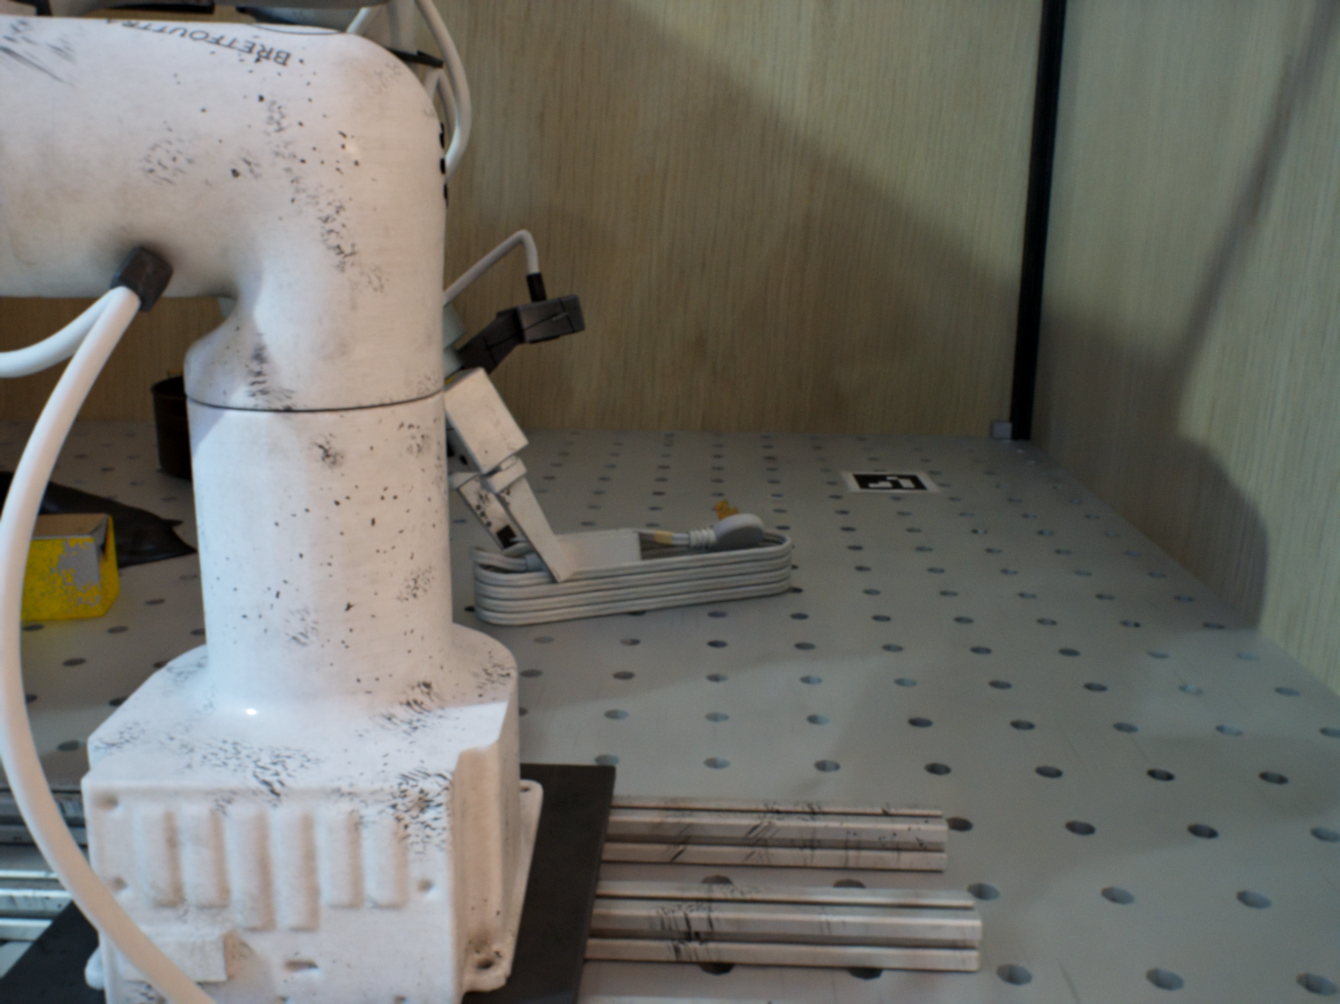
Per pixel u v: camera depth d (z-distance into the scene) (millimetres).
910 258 1313
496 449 706
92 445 1261
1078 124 1179
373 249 358
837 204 1302
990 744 609
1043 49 1239
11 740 288
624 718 634
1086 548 939
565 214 1315
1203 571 859
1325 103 699
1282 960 441
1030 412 1328
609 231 1318
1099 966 436
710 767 593
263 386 360
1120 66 1058
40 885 442
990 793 560
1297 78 733
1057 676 694
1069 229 1202
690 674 691
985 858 506
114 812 352
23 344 1372
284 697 383
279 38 355
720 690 670
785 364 1345
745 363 1347
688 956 434
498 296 1339
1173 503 917
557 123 1293
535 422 1372
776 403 1356
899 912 432
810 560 902
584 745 603
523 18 1269
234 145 341
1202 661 718
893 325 1331
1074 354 1177
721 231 1313
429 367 386
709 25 1264
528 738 610
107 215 341
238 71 344
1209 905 474
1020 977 438
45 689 662
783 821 493
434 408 392
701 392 1356
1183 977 431
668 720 632
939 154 1286
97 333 329
